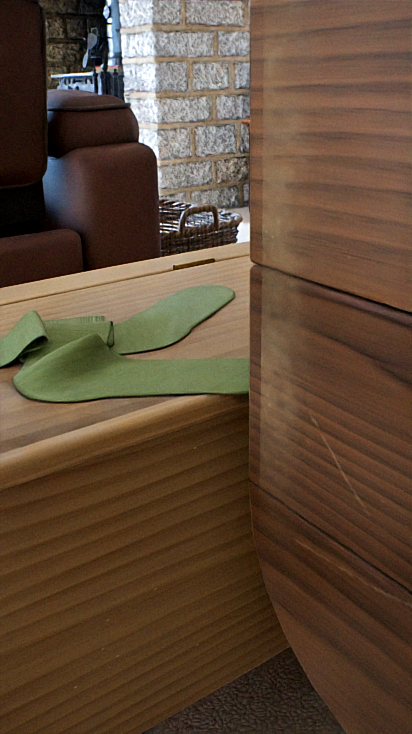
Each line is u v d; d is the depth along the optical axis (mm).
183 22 3090
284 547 473
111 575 514
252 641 643
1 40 1064
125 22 3191
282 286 407
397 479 367
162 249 1729
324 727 742
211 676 624
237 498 567
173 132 3240
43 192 1274
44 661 503
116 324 611
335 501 415
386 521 382
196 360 530
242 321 617
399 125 311
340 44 326
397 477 367
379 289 345
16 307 670
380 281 344
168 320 614
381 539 389
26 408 466
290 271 398
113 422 445
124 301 679
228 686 798
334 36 328
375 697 429
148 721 593
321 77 342
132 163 1248
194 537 553
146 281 743
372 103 320
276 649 670
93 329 569
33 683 503
